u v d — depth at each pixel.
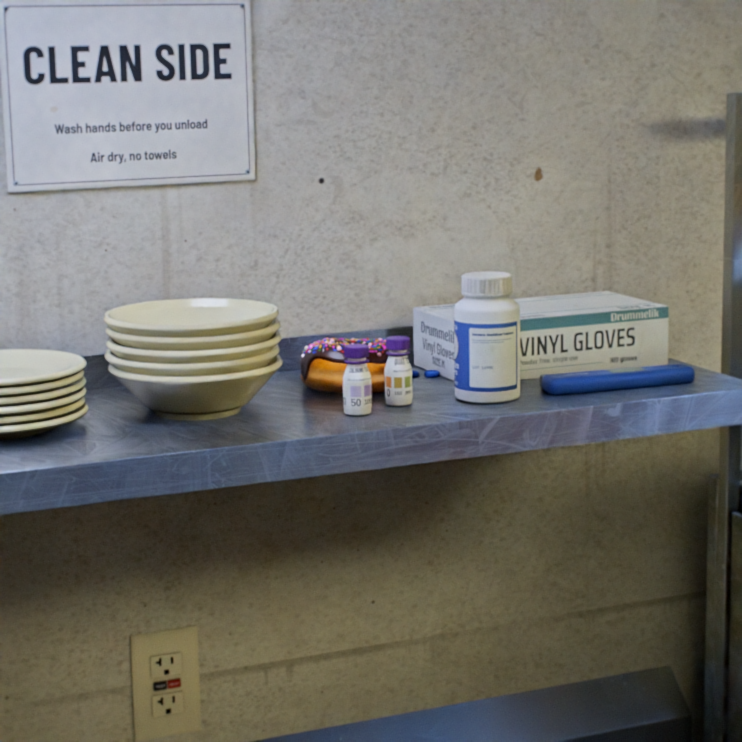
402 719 1.910
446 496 1.892
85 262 1.689
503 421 1.560
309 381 1.658
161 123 1.691
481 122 1.833
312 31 1.741
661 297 1.959
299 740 1.862
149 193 1.703
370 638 1.885
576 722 1.966
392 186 1.805
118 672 1.775
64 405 1.528
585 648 1.998
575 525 1.965
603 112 1.889
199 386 1.521
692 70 1.924
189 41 1.689
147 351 1.517
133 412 1.601
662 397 1.626
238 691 1.833
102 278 1.699
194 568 1.789
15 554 1.711
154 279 1.720
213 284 1.745
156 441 1.483
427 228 1.829
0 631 1.718
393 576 1.883
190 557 1.785
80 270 1.689
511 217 1.866
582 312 1.740
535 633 1.968
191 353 1.509
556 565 1.963
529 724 1.948
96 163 1.673
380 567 1.875
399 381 1.599
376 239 1.808
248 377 1.535
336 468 1.502
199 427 1.534
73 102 1.654
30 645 1.733
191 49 1.691
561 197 1.886
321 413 1.582
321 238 1.783
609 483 1.973
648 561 2.013
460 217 1.842
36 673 1.740
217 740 1.833
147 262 1.714
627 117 1.902
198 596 1.796
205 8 1.689
